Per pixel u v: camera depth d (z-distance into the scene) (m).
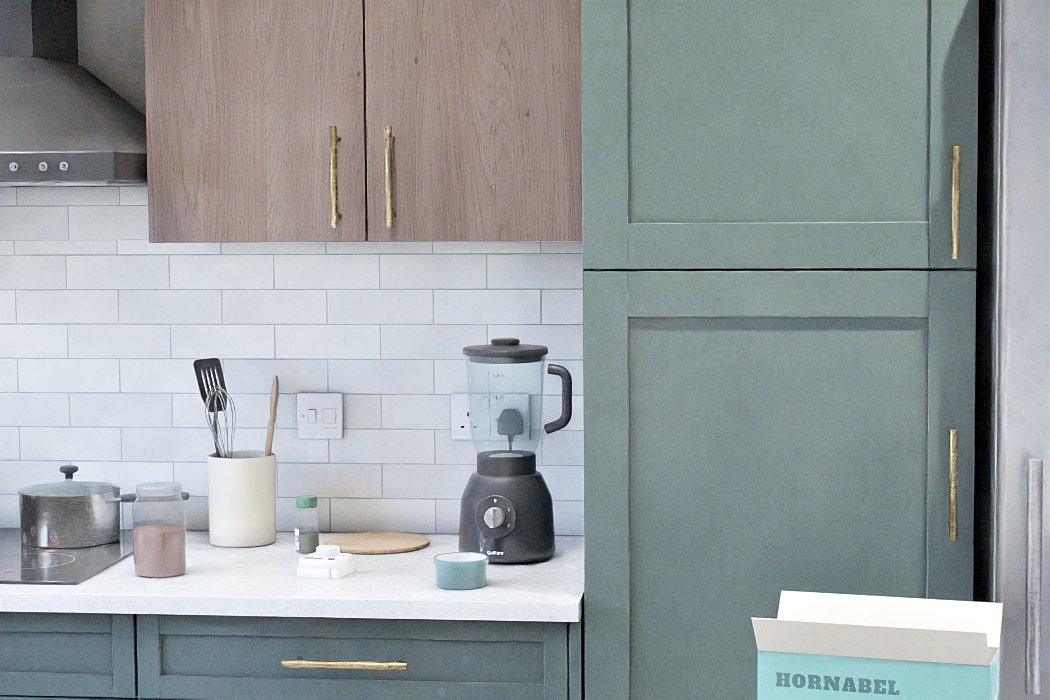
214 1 3.441
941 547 3.127
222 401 3.750
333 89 3.428
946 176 3.083
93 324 3.856
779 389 3.146
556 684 3.216
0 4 3.594
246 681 3.277
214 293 3.823
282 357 3.817
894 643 1.581
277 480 3.837
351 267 3.788
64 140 3.377
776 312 3.130
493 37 3.389
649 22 3.127
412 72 3.410
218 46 3.446
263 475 3.676
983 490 3.235
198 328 3.832
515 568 3.454
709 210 3.138
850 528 3.149
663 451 3.175
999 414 3.005
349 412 3.810
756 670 3.184
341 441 3.816
